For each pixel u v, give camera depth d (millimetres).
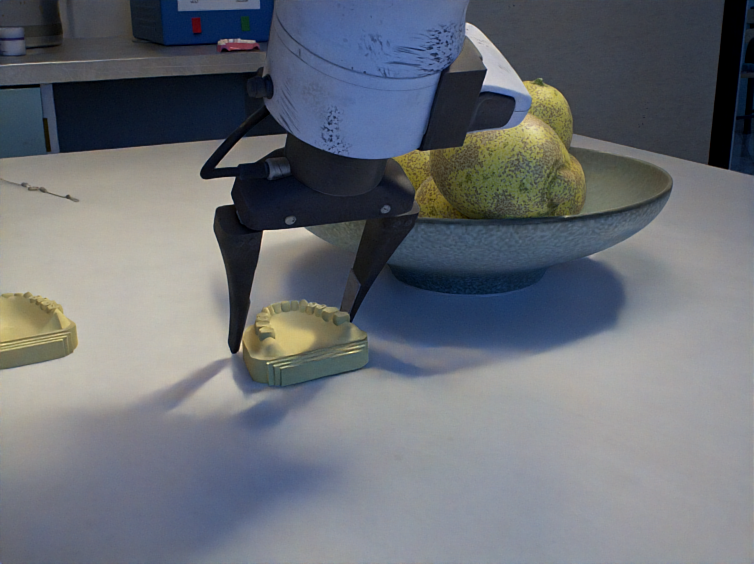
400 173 505
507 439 467
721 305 652
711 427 477
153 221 892
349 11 376
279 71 413
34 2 1596
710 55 2311
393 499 415
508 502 411
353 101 400
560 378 537
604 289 688
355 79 392
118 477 435
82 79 1363
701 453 451
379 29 379
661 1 2212
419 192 645
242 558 373
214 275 729
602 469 438
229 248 482
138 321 633
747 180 1045
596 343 587
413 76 396
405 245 584
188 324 626
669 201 951
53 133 1388
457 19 396
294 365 529
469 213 579
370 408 502
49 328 573
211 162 452
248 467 443
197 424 486
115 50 1545
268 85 421
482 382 533
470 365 556
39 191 1024
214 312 648
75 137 1942
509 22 2082
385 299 671
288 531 391
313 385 531
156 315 643
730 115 2456
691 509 404
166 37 1608
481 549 378
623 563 367
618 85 2237
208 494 420
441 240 572
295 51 399
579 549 377
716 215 895
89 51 1531
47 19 1624
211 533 390
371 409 501
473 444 463
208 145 1293
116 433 477
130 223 886
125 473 438
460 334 604
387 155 427
